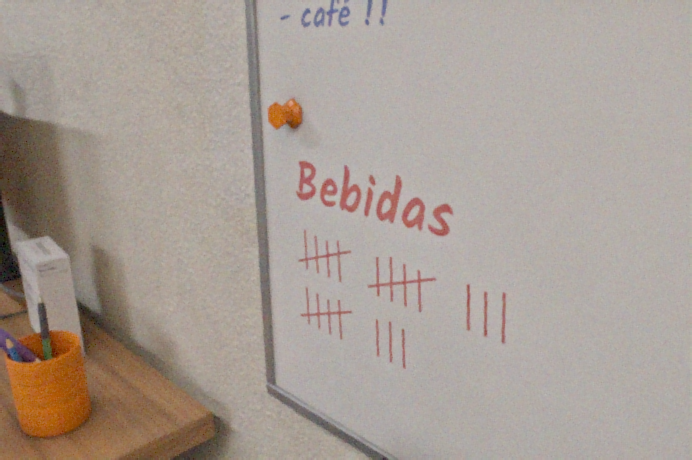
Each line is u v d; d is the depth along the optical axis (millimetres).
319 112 487
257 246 624
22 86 1034
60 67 893
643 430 350
